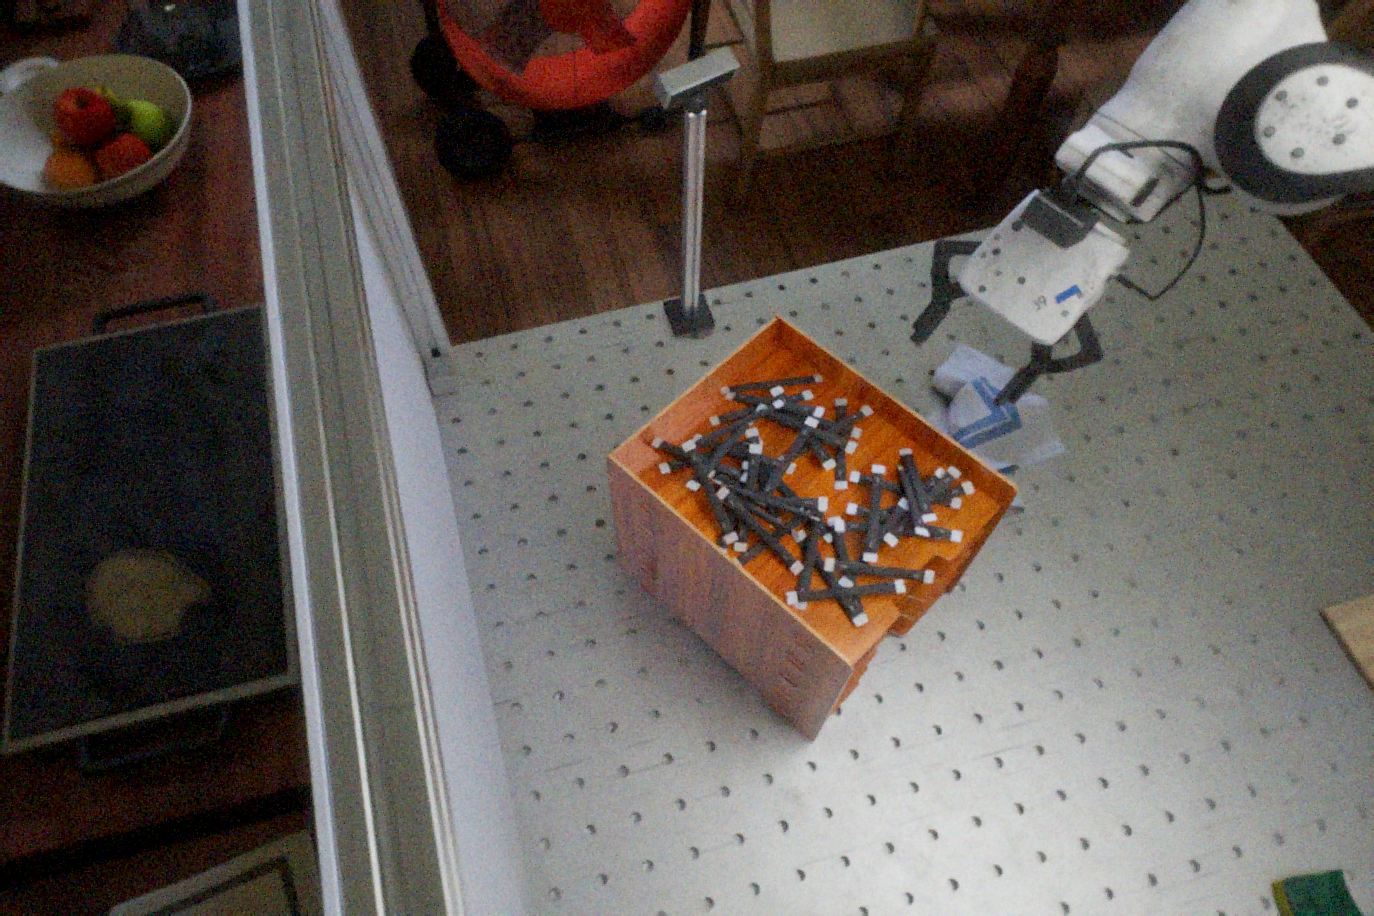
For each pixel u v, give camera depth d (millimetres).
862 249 2548
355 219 955
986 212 2612
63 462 1138
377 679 414
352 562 442
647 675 1139
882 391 1000
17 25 1606
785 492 979
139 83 1461
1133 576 1185
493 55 2609
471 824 729
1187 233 1475
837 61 2287
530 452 1285
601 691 1117
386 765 395
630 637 1163
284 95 607
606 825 1042
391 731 394
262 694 1003
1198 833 1032
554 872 1018
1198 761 1071
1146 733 1087
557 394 1332
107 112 1357
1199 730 1088
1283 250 1455
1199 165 705
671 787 1061
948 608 1166
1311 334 1373
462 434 1300
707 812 1048
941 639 1158
